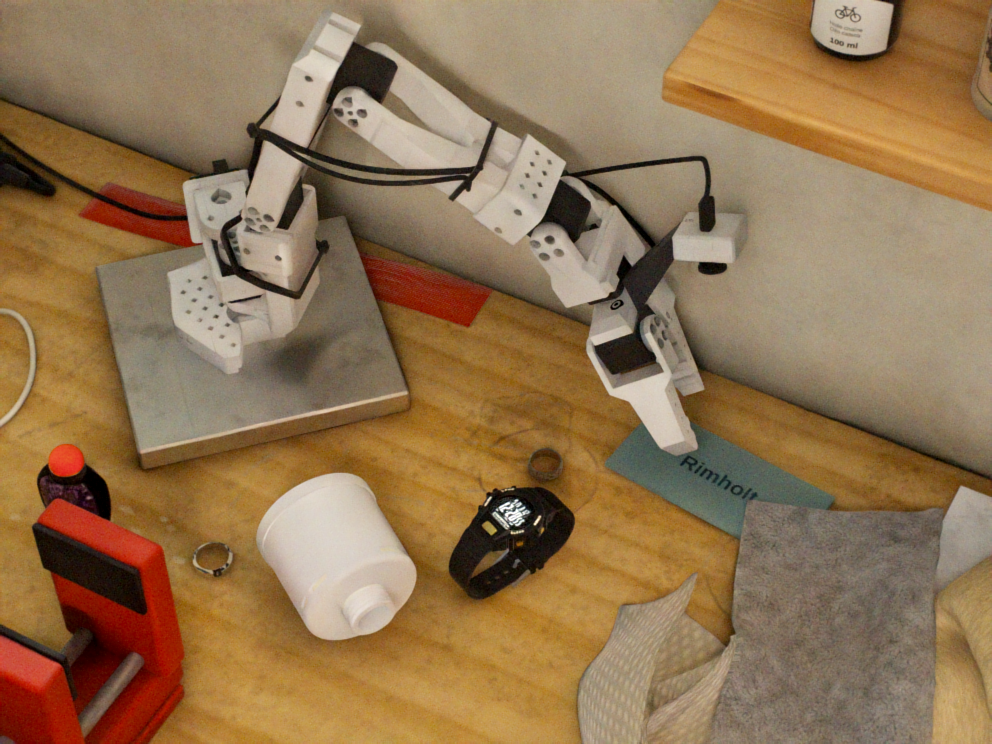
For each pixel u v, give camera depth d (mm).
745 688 1114
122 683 1073
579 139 1230
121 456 1253
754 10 974
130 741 1092
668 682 1101
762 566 1180
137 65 1400
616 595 1178
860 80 937
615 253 1163
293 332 1299
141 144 1462
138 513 1222
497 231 1135
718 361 1306
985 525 1208
